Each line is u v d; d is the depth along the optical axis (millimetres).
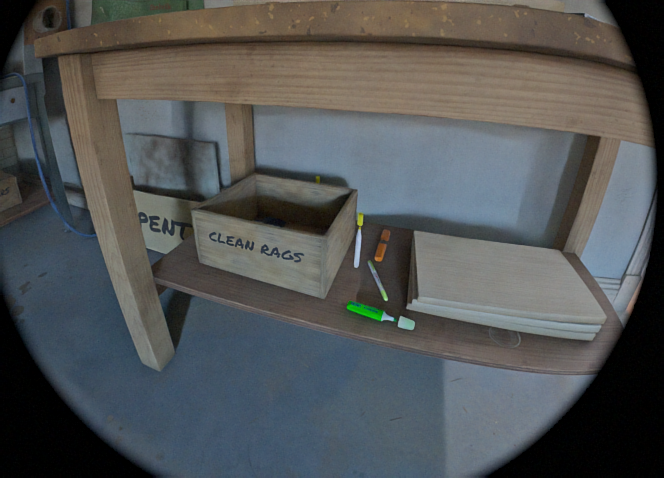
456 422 642
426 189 1034
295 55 377
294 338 890
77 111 497
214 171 1164
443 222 1057
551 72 300
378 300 665
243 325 928
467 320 601
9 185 1177
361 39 328
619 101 283
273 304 645
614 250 898
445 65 332
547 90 307
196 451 565
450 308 600
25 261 1116
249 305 638
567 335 537
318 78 379
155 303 716
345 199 883
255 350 842
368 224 998
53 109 1472
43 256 1169
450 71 332
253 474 532
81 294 989
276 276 690
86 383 672
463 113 344
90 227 1435
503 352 524
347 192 873
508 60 310
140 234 651
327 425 646
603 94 288
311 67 377
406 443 602
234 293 671
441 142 965
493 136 910
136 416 619
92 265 1152
